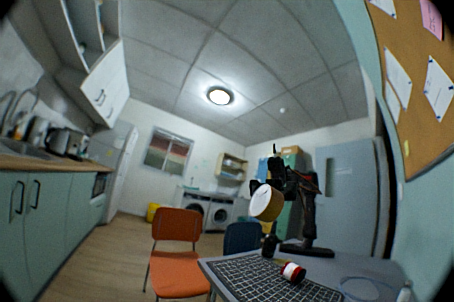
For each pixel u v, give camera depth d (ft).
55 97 1.623
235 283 0.935
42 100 1.204
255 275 1.102
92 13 0.983
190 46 3.856
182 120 9.983
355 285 0.560
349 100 4.026
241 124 9.001
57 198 1.185
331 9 1.470
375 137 3.554
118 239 3.651
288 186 1.080
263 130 9.091
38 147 1.270
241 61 4.214
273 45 3.246
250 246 2.854
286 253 1.755
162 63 4.760
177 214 2.900
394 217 3.450
